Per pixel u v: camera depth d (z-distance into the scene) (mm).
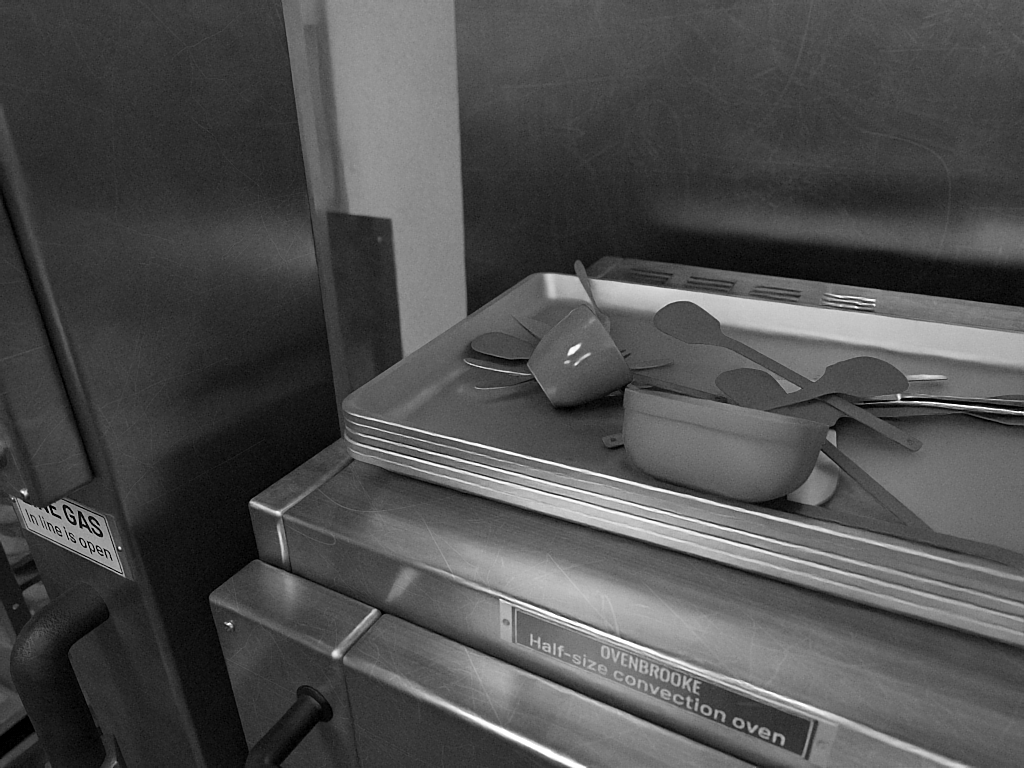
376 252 1278
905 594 323
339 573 430
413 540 410
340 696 400
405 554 399
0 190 350
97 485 427
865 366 474
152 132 398
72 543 477
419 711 367
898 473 414
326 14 1134
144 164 397
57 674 471
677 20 892
